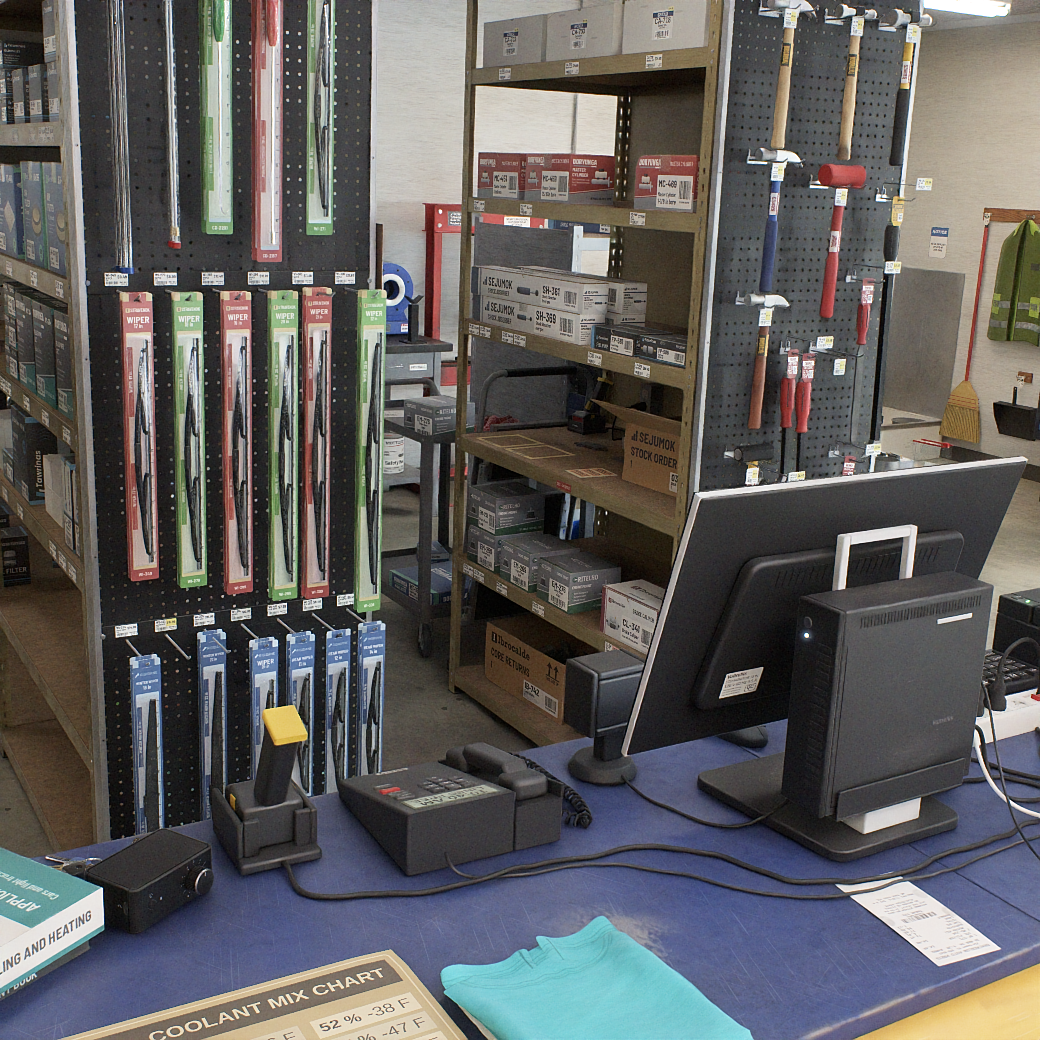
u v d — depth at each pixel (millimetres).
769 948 1292
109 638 2687
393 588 4893
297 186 2671
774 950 1289
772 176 3002
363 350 2668
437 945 1276
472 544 4335
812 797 1448
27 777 3619
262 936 1279
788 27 2979
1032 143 7996
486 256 5305
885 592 1458
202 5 2364
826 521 1471
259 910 1324
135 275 2543
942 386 8756
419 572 4682
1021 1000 1279
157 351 2604
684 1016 1139
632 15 3319
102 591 2662
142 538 2532
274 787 1387
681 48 3170
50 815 3416
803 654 1438
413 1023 1154
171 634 2754
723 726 1578
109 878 1274
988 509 1616
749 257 3185
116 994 1182
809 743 1443
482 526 4264
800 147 3186
